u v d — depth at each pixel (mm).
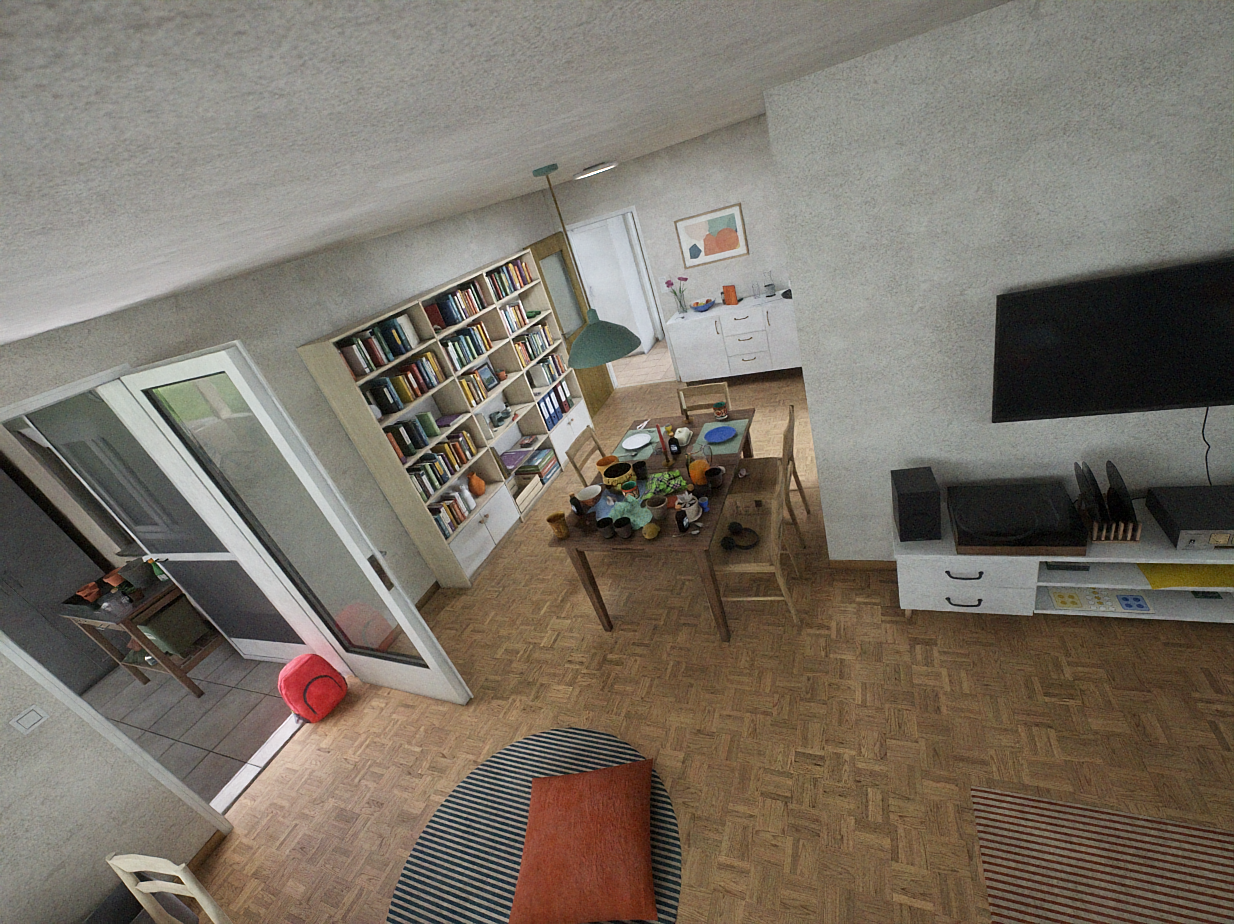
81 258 800
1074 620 2415
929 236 2072
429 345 3847
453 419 3967
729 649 2819
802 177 2109
